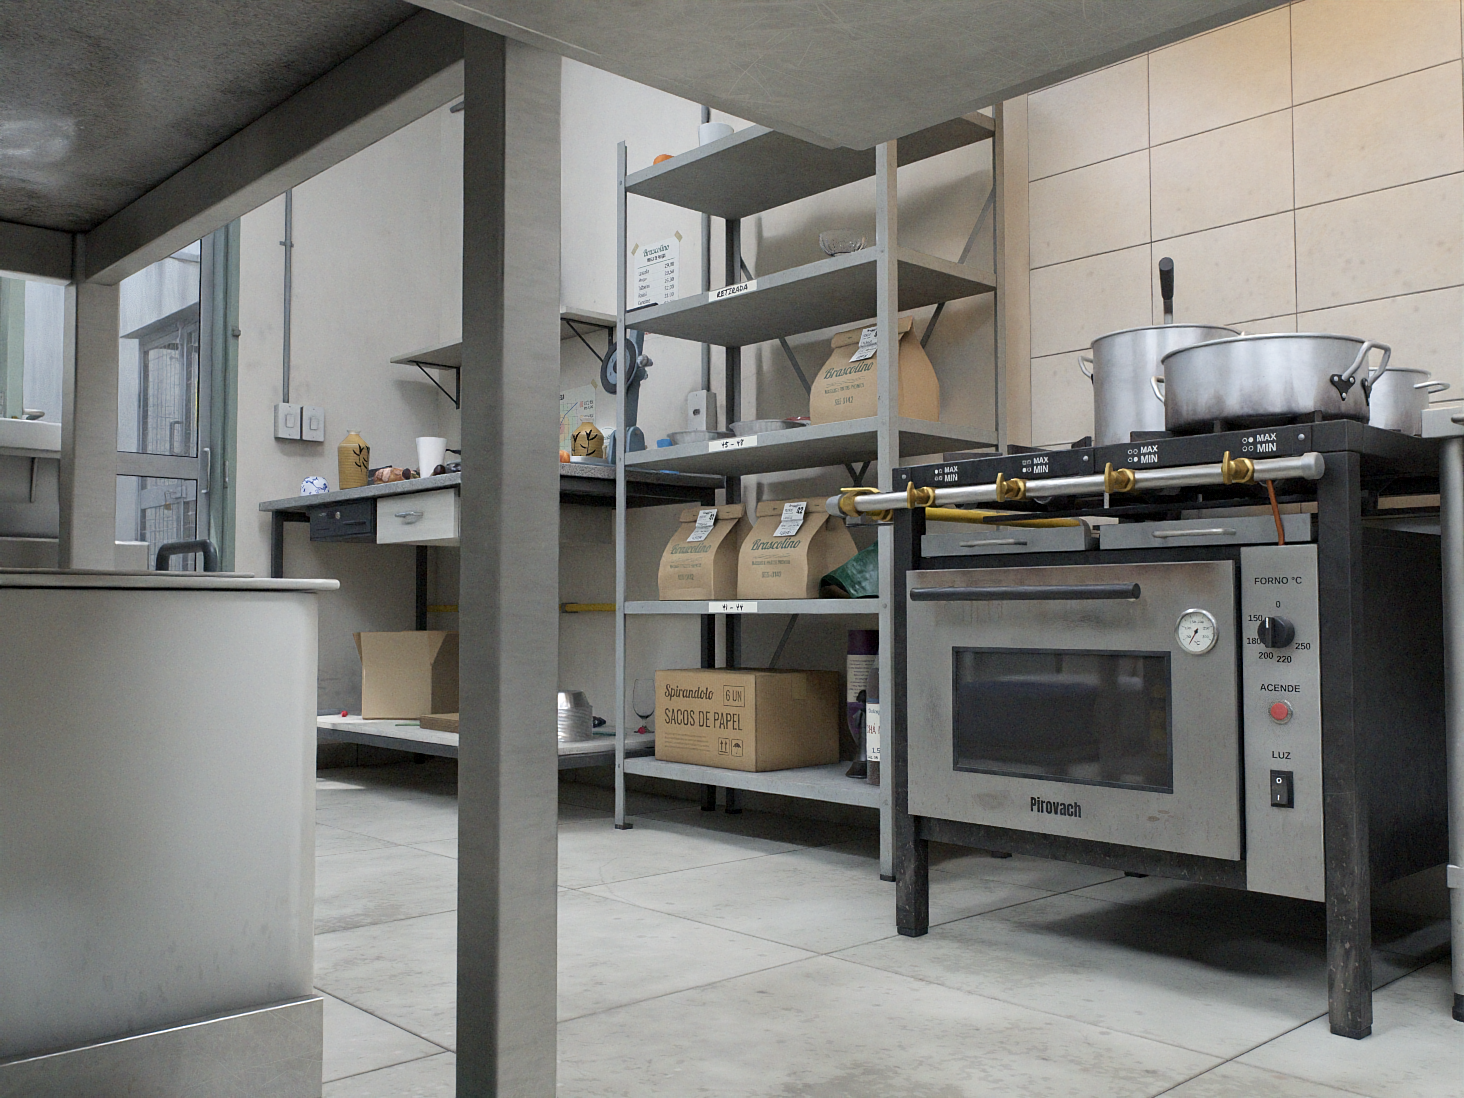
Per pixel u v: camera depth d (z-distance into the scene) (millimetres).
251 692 865
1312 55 2492
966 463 2094
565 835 3143
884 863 2606
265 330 4416
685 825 3298
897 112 513
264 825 868
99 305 1175
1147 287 2731
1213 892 2494
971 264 3077
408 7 737
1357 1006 1629
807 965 1978
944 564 2145
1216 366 1853
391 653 4087
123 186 1045
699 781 3023
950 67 470
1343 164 2443
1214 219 2627
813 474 3433
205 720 844
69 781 788
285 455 4448
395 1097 1440
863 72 475
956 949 2072
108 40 779
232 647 858
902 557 2186
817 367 3434
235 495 4323
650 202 3969
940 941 2123
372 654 4094
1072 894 2478
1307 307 2484
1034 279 2937
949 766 2079
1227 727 1744
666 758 3201
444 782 4136
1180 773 1791
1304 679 1686
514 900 648
